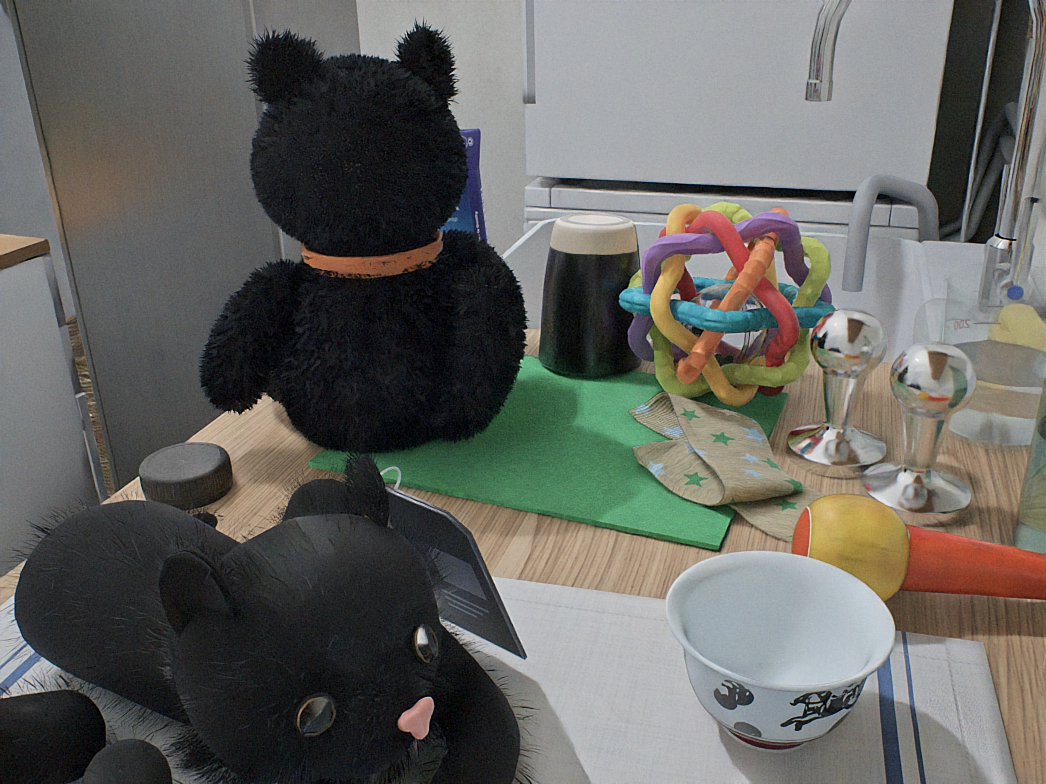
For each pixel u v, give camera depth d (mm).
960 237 1266
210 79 1370
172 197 1463
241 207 1438
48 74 1438
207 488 563
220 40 1342
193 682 321
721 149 1354
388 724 332
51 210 2387
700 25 1299
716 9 1285
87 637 382
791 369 622
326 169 530
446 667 370
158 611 376
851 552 441
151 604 377
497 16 2003
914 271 1197
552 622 459
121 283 1552
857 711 403
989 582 448
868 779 371
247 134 1388
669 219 641
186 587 320
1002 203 999
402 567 350
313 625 320
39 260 1602
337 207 542
